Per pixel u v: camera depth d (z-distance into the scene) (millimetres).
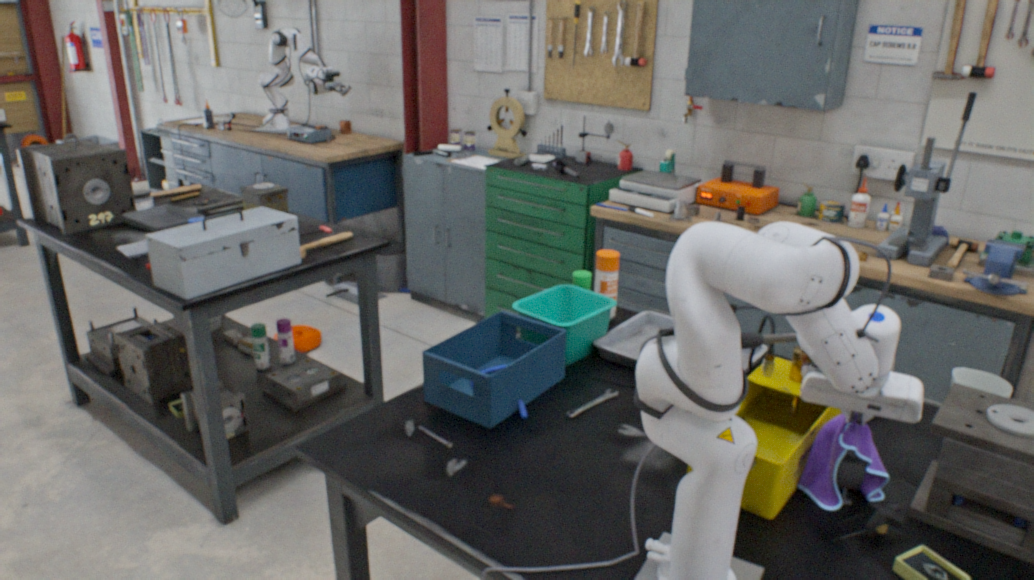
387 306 4523
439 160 4170
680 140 3669
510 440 1604
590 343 1971
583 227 3550
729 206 3265
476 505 1397
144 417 2894
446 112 4601
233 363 3330
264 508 2737
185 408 2775
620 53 3680
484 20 4227
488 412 1634
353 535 1632
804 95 2994
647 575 1219
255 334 3215
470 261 4182
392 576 2427
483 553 1277
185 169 5591
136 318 3444
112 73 7026
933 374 2578
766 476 1341
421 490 1437
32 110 8318
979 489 1281
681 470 1509
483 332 1884
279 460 2762
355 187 4728
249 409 2966
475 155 4296
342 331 4181
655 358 1074
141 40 6589
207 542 2559
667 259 3138
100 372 3229
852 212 3053
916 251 2642
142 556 2486
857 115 3115
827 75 2916
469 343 1846
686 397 1030
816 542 1310
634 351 2001
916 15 2871
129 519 2660
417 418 1681
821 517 1374
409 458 1536
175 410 2898
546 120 4153
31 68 8220
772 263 886
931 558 1248
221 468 2568
